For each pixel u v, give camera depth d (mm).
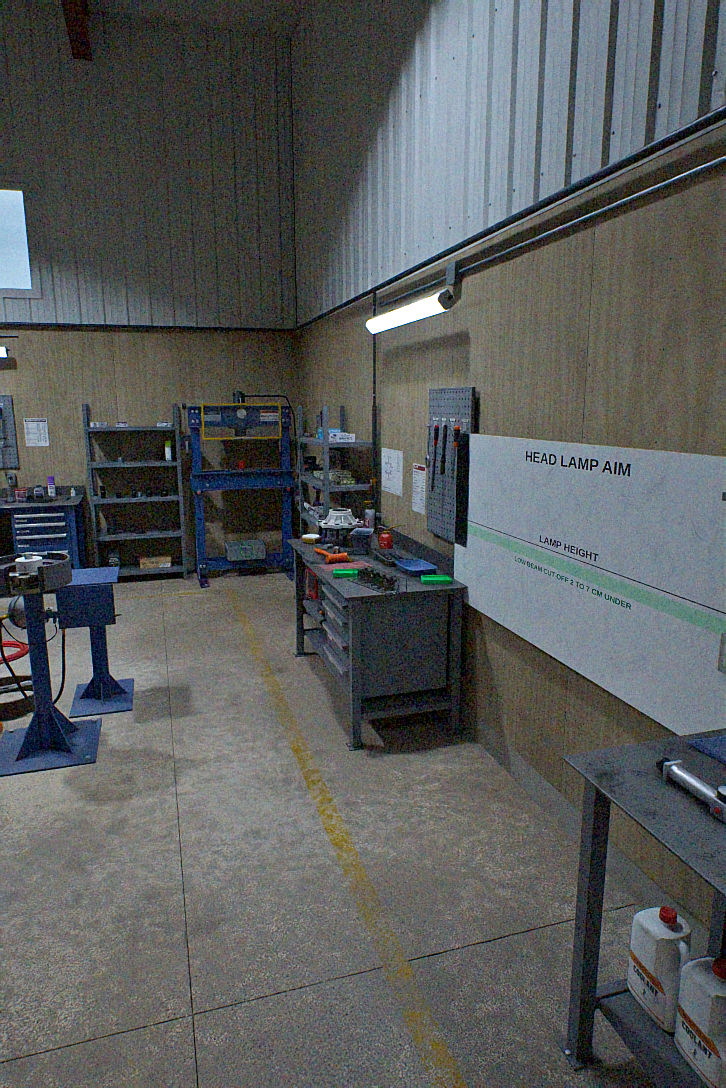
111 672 4708
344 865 2727
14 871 2704
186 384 7220
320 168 6081
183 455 7350
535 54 2817
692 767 1741
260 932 2385
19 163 6433
